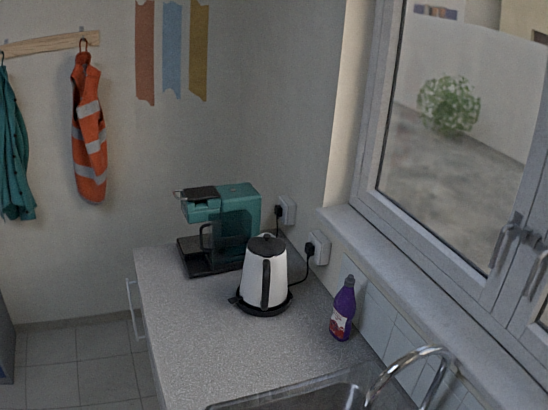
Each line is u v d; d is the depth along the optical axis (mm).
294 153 1585
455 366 883
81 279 2249
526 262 787
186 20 1837
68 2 1578
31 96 1709
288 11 1469
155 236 2309
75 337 2293
